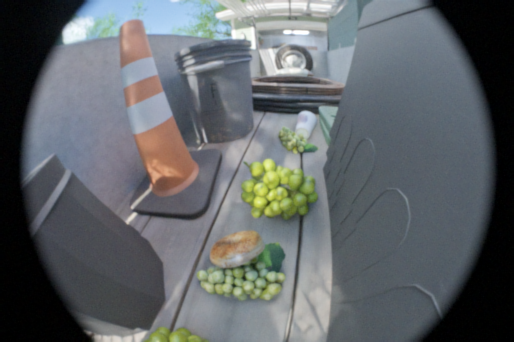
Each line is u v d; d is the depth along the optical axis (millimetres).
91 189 248
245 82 502
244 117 572
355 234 166
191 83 440
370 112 162
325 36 5544
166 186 344
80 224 84
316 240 259
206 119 523
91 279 66
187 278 209
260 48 6807
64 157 159
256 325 144
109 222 145
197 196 344
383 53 111
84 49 131
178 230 294
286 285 197
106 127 291
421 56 54
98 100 240
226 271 198
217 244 224
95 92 222
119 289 96
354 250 154
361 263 119
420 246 54
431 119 59
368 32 131
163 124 292
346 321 94
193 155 492
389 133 121
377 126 145
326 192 352
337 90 800
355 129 209
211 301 177
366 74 165
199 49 350
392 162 113
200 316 152
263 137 592
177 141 340
